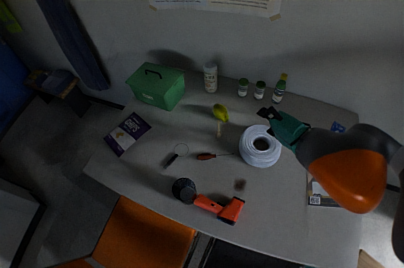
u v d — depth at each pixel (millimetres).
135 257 764
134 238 815
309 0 513
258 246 540
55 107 2087
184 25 813
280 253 518
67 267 581
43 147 1746
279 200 616
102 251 779
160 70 849
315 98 858
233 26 730
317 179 320
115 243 802
